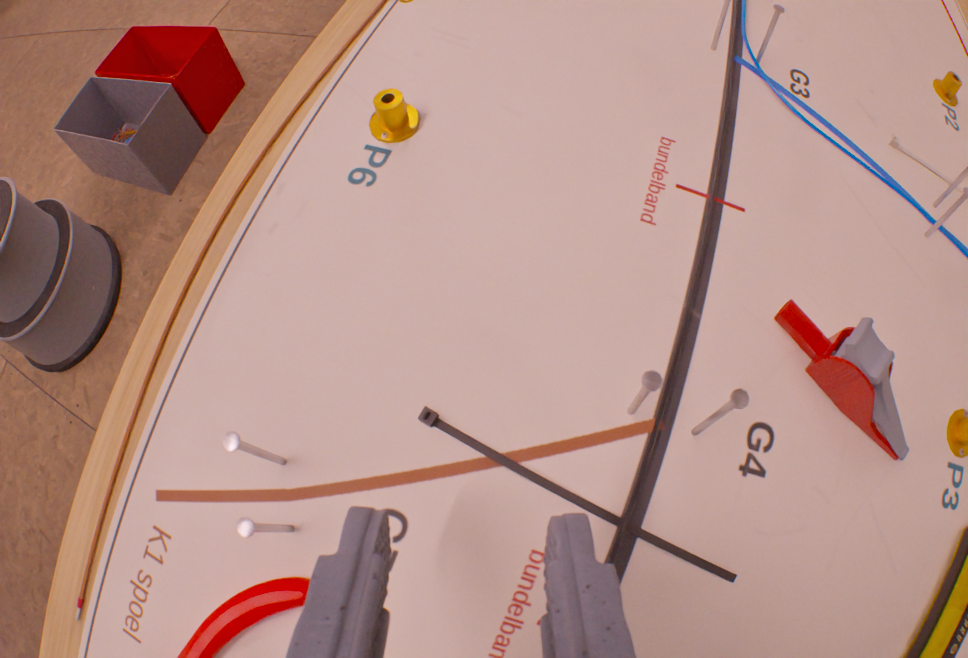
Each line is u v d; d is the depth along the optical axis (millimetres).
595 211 255
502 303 242
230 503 218
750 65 286
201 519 216
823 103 275
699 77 282
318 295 248
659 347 232
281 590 195
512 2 309
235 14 1578
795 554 197
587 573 133
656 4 306
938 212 248
